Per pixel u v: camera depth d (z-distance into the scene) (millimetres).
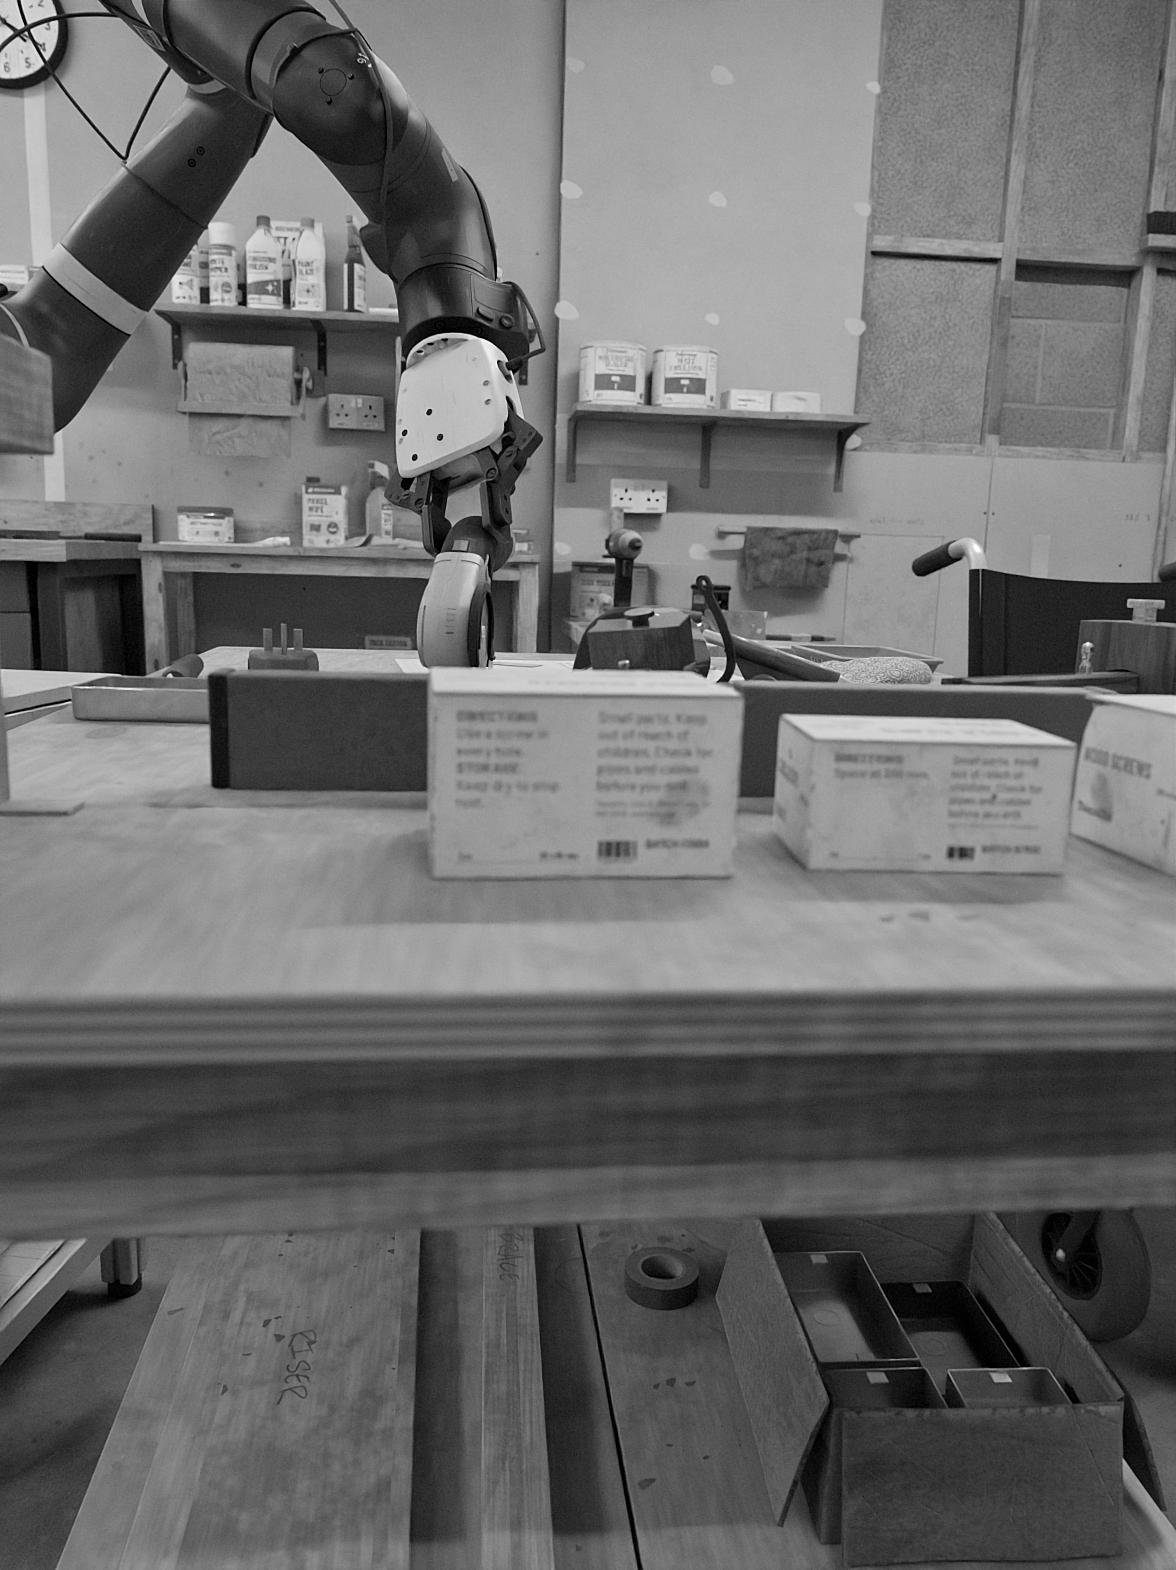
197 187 1241
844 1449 730
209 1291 958
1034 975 311
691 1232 1092
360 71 897
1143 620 677
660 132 3038
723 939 333
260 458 3163
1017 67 3123
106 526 3137
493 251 1023
